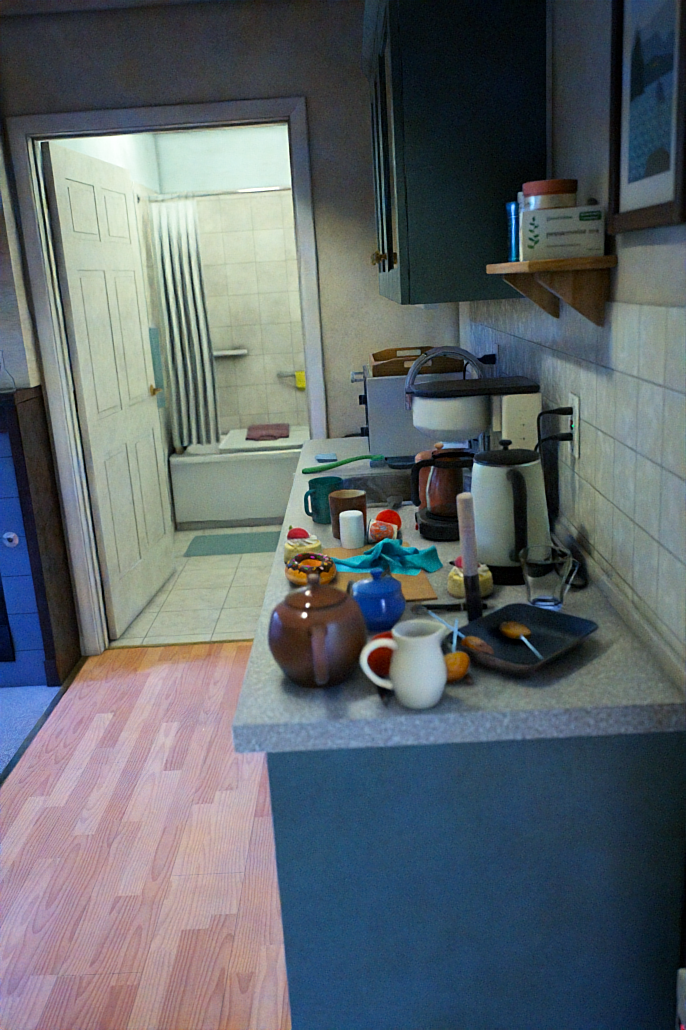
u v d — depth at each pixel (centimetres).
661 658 120.4
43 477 336.3
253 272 578.6
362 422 343.2
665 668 119.1
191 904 216.1
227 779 269.8
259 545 507.0
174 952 200.8
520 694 115.4
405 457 261.1
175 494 542.4
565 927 119.7
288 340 590.1
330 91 312.1
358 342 335.1
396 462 260.5
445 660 121.6
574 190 144.2
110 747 293.3
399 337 334.5
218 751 286.4
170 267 508.2
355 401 341.1
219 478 539.5
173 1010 184.7
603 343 143.0
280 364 594.3
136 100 313.4
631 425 131.1
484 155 173.1
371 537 182.5
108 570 374.1
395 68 169.2
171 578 460.9
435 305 183.7
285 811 115.3
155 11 305.8
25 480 320.4
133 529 407.3
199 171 563.0
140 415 422.6
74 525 353.8
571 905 118.8
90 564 362.3
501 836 116.0
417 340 334.8
